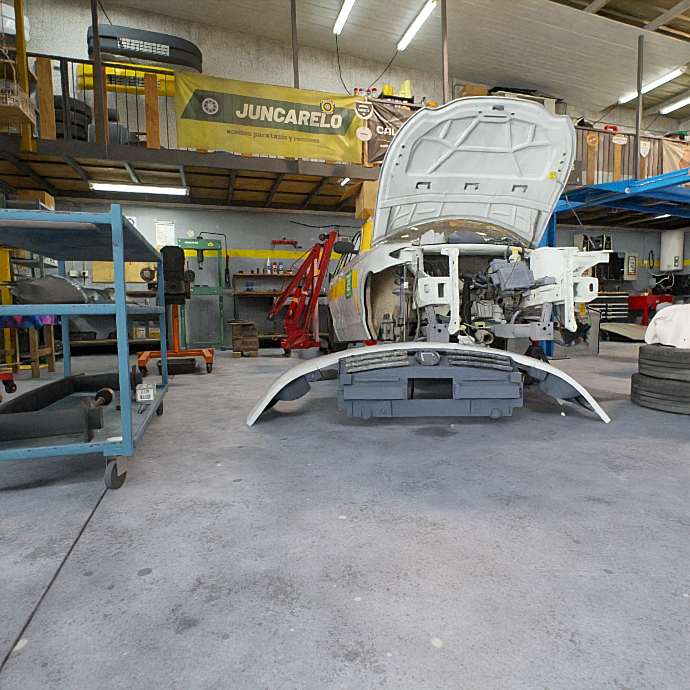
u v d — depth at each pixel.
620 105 9.233
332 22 6.751
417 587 0.972
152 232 6.881
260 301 7.432
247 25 6.902
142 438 2.141
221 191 6.656
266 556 1.102
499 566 1.048
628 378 3.737
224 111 5.075
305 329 5.617
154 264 6.873
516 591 0.955
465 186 3.491
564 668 0.750
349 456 1.843
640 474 1.608
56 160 5.214
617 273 9.408
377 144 5.633
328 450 1.925
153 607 0.917
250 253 7.332
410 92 7.672
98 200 6.637
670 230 9.577
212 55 6.961
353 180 6.170
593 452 1.856
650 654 0.778
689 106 9.199
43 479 1.629
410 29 6.763
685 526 1.226
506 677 0.733
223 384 3.681
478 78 8.162
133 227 1.646
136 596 0.953
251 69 7.144
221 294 6.834
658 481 1.542
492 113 3.048
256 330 5.853
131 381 2.489
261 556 1.102
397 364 2.263
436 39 7.070
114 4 6.527
